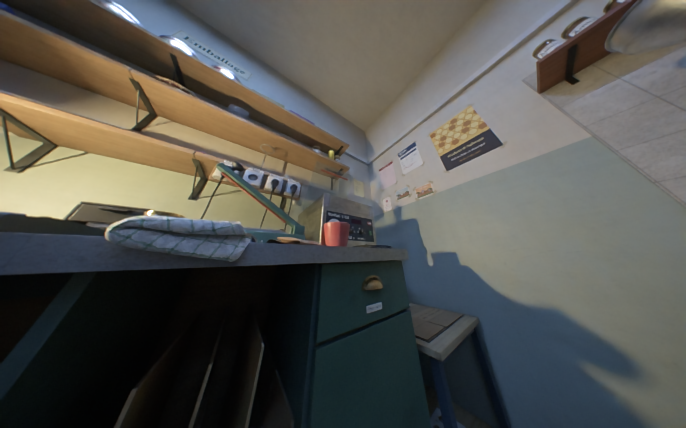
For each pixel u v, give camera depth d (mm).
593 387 458
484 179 831
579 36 542
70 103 592
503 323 638
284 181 809
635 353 424
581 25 572
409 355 443
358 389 324
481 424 590
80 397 242
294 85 1582
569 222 570
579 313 507
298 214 1017
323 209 617
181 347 423
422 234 1045
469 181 890
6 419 154
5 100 389
